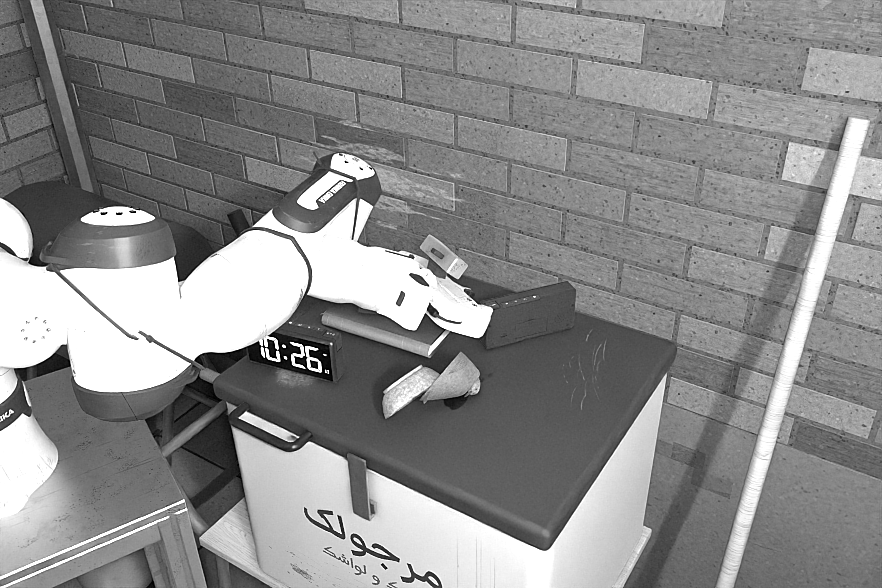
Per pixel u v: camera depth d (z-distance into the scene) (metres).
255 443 1.293
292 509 1.326
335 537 1.293
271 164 1.892
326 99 1.709
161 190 2.168
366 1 1.542
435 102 1.563
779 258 1.338
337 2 1.580
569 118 1.425
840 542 1.526
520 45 1.416
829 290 1.320
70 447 1.211
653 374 1.264
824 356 1.377
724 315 1.439
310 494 1.274
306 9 1.632
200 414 2.447
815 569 1.585
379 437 1.157
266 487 1.339
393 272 1.140
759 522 1.606
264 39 1.729
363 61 1.611
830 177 1.235
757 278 1.374
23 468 1.120
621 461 1.239
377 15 1.543
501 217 1.604
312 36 1.652
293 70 1.720
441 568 1.173
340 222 1.153
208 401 2.250
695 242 1.408
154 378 0.843
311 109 1.745
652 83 1.318
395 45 1.553
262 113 1.831
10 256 0.861
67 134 2.165
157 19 1.879
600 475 1.156
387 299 1.146
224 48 1.803
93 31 2.019
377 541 1.232
